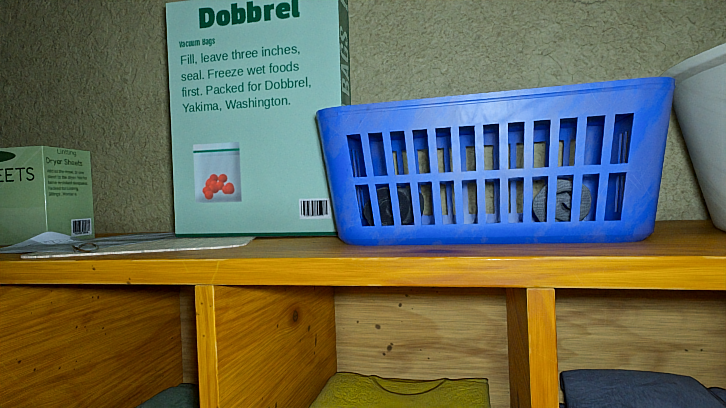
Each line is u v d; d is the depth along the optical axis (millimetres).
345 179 376
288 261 324
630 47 527
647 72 524
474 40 568
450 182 508
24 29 730
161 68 674
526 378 315
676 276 266
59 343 483
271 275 327
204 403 346
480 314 570
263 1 485
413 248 350
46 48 721
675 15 516
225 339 354
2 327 428
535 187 556
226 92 496
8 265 383
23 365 446
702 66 321
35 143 732
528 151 339
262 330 413
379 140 528
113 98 696
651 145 323
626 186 327
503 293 563
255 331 401
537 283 284
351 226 381
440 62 578
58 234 548
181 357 672
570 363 547
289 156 483
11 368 435
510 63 558
